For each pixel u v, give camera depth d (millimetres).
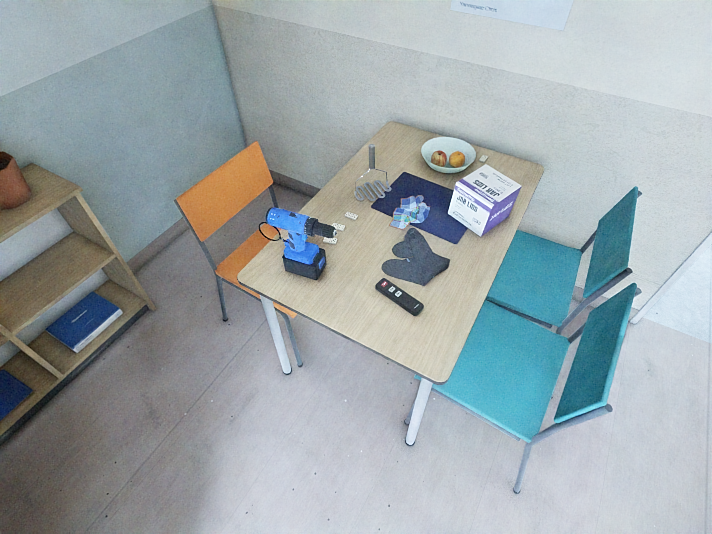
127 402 1855
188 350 2025
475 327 1582
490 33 1558
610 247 1451
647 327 2098
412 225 1534
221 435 1759
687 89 1369
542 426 1776
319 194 1656
